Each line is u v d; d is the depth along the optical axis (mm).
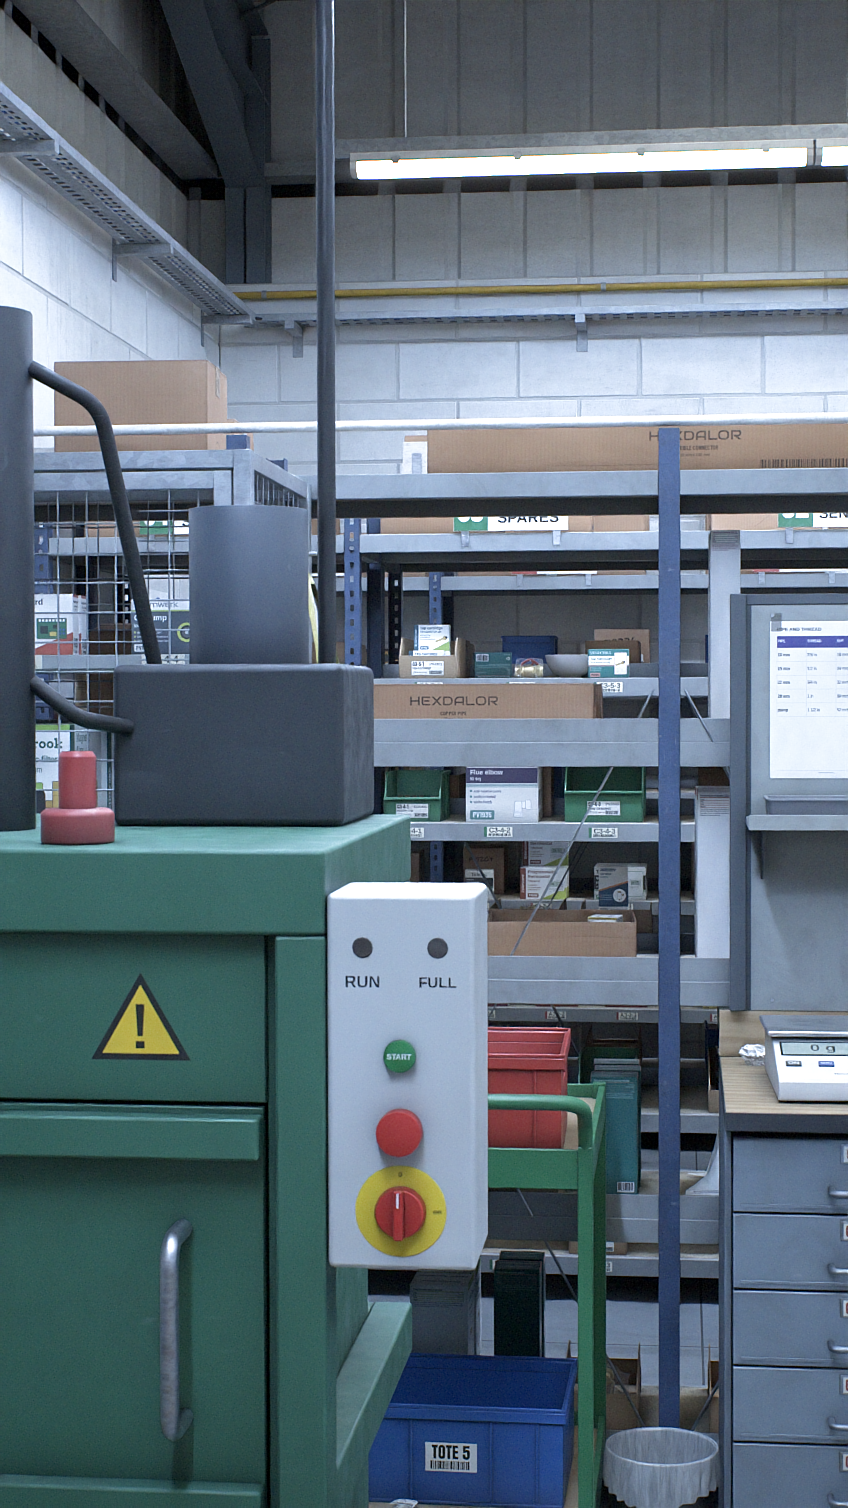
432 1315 4455
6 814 2338
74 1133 2049
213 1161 2064
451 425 4227
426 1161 2023
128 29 7447
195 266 7027
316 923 2029
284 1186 2039
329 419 2581
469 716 4382
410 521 5860
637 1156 4414
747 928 4152
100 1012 2072
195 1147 2037
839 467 4261
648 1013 7658
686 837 5683
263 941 2053
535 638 6336
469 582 7687
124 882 2048
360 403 8175
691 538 5662
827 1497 3619
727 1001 4190
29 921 2059
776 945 4149
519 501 4639
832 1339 3618
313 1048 2032
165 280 7365
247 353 8212
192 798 2416
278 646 2479
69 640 3764
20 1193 2085
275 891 2032
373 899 2023
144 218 6360
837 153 6954
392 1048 2016
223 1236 2065
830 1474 3624
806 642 4127
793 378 7995
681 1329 5492
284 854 2031
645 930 6173
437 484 4225
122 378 4384
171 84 8122
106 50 6627
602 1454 4034
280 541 2477
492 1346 5351
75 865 2053
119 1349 2078
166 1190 2069
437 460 4346
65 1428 2086
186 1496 2046
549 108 8210
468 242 8256
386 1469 3798
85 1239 2079
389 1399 2476
